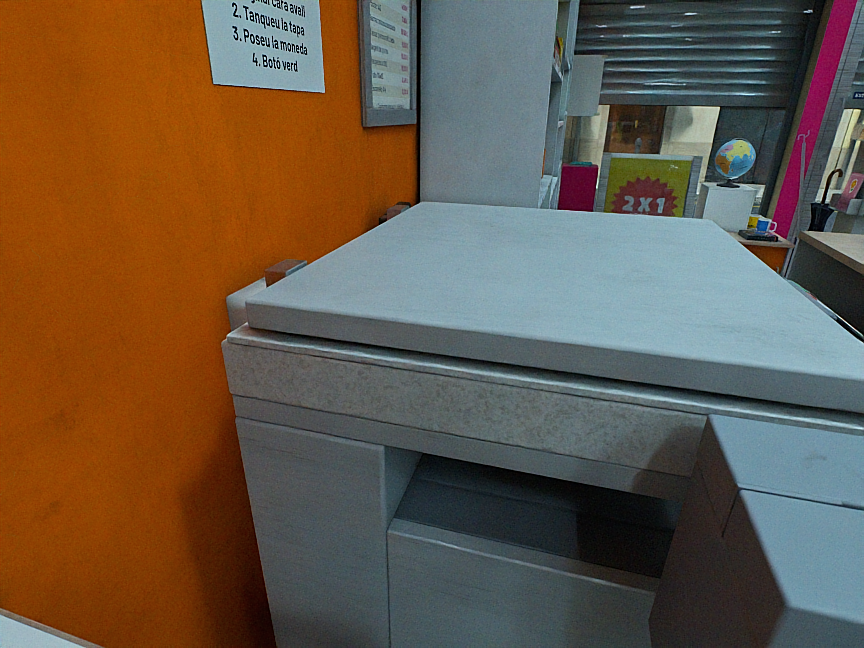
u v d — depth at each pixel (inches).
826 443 12.72
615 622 19.70
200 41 22.48
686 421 15.57
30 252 16.38
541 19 46.50
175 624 25.62
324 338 19.37
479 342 16.75
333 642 25.75
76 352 18.45
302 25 30.21
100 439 19.92
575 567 19.69
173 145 21.74
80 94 17.36
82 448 19.17
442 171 54.67
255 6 25.77
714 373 14.93
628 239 28.68
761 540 9.82
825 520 10.27
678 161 124.48
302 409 20.06
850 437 12.96
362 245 26.61
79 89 17.30
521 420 17.26
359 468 20.33
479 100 50.78
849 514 10.43
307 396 19.60
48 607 18.50
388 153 46.97
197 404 25.33
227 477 28.54
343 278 21.35
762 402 15.40
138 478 22.09
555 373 16.99
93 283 18.79
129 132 19.50
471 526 21.61
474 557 20.47
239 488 29.84
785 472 11.66
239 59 25.10
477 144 52.53
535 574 19.89
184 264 23.27
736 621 10.37
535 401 16.81
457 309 18.16
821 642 8.59
